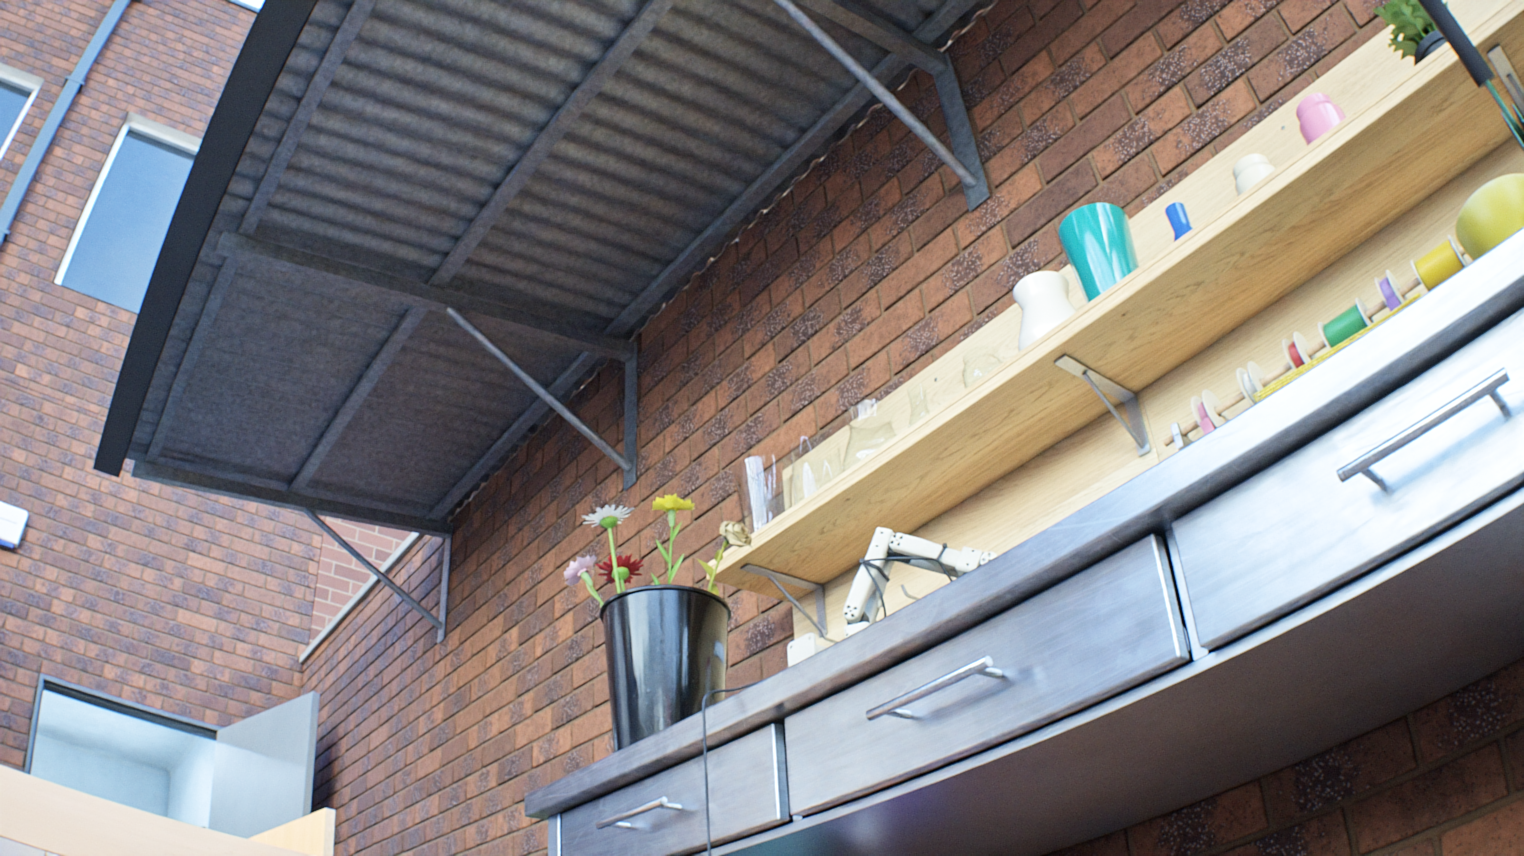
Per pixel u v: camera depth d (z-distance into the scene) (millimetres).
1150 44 1963
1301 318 1511
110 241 6114
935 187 2397
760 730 1343
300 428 3547
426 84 2387
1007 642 1071
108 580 5113
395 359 3296
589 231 2940
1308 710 1051
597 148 2691
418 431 3676
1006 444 1852
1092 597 1002
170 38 6956
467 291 3079
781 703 1284
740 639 2470
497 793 3232
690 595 1813
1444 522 728
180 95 6819
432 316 3152
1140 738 1051
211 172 2378
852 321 2501
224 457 3624
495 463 3969
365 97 2400
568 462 3505
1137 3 2029
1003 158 2235
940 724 1107
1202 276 1505
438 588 4160
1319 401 825
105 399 5552
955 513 2014
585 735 2898
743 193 2891
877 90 2213
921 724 1129
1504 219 738
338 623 5201
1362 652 915
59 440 5250
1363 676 979
